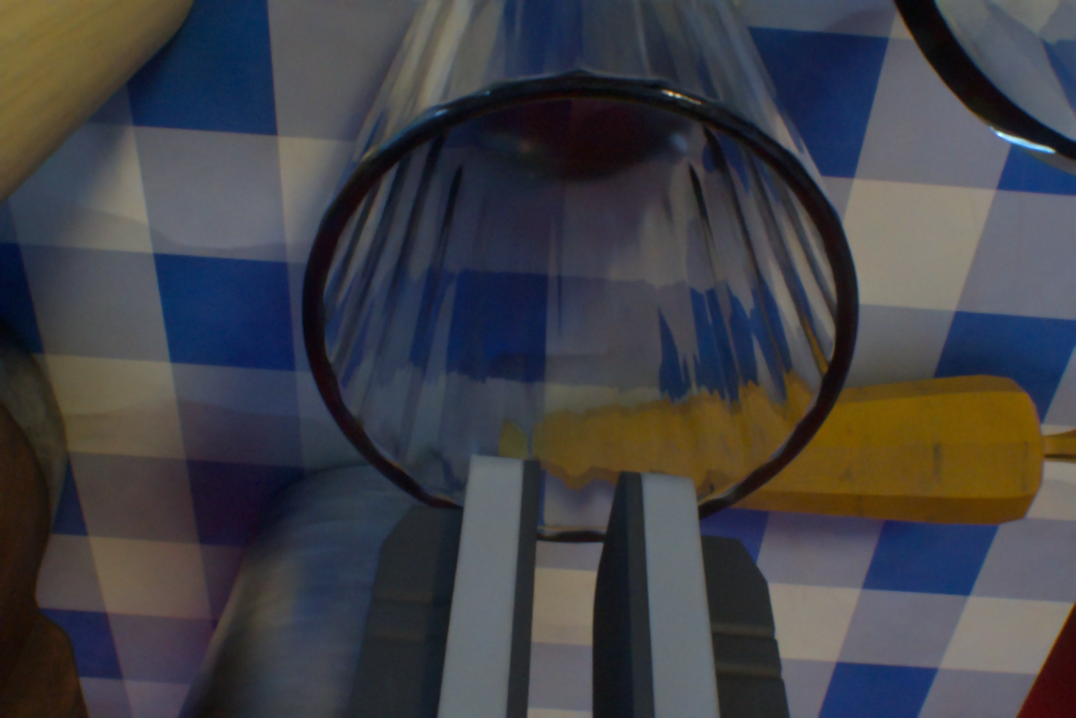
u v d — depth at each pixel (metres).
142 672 0.316
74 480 0.274
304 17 0.204
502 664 0.082
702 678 0.083
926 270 0.232
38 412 0.243
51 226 0.232
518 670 0.082
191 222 0.230
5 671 0.216
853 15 0.201
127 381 0.255
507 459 0.101
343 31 0.206
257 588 0.237
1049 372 0.247
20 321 0.246
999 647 0.301
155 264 0.236
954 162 0.218
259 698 0.205
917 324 0.240
